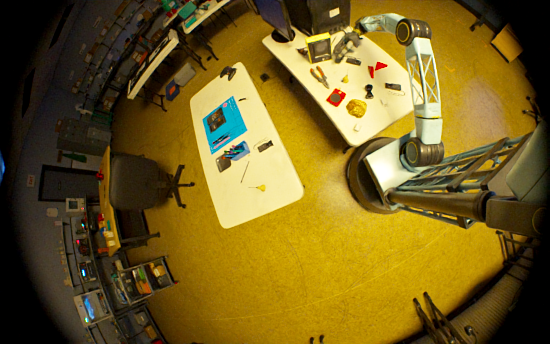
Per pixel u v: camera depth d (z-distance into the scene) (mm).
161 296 2008
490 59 699
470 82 875
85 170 2605
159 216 2123
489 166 770
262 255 1478
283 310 1316
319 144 1432
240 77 1072
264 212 874
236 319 1471
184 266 1833
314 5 600
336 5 623
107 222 1514
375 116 731
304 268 1324
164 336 1963
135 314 1808
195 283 1738
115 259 2415
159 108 2537
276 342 1264
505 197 85
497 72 669
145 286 1429
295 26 981
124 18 2081
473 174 226
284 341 1238
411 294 925
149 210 2253
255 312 1409
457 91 953
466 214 171
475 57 811
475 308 493
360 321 1040
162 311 1990
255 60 1838
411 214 1070
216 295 1604
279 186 864
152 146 2425
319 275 1268
